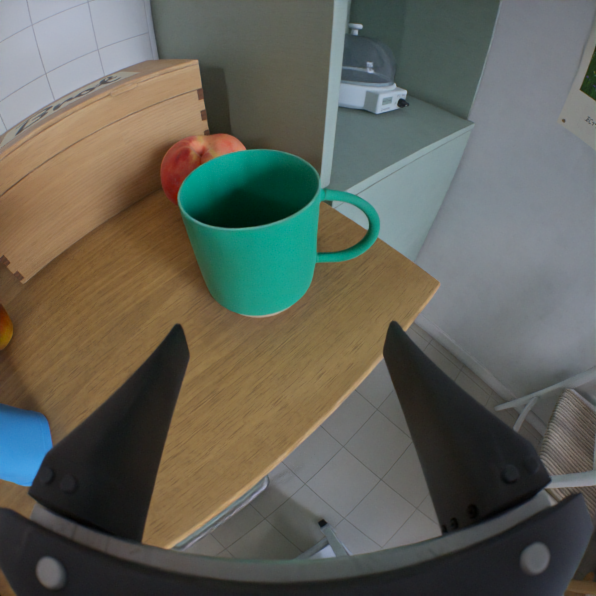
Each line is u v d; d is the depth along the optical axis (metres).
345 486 0.863
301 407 0.185
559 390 0.654
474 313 0.951
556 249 0.565
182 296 0.233
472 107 0.532
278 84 0.249
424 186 0.543
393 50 0.545
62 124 0.176
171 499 0.143
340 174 0.340
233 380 0.194
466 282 0.907
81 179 0.232
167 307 0.226
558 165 0.441
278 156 0.185
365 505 0.819
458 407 0.061
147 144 0.269
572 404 0.578
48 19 0.156
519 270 0.705
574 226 0.485
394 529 0.757
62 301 0.225
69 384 0.180
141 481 0.055
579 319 0.584
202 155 0.250
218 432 0.173
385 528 0.762
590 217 0.432
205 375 0.195
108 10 0.220
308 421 0.180
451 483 0.052
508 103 0.450
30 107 0.243
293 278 0.185
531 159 0.494
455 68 0.470
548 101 0.364
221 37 0.244
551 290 0.637
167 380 0.083
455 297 0.987
